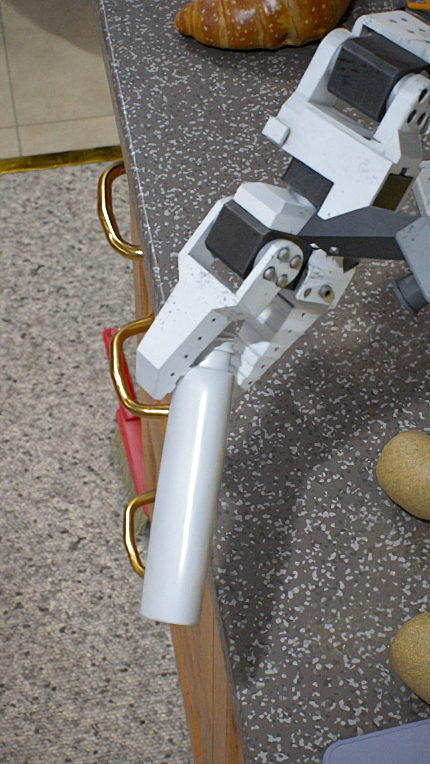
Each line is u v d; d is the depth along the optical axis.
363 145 0.667
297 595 0.864
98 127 2.388
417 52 0.681
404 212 1.037
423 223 0.643
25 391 2.089
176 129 1.083
